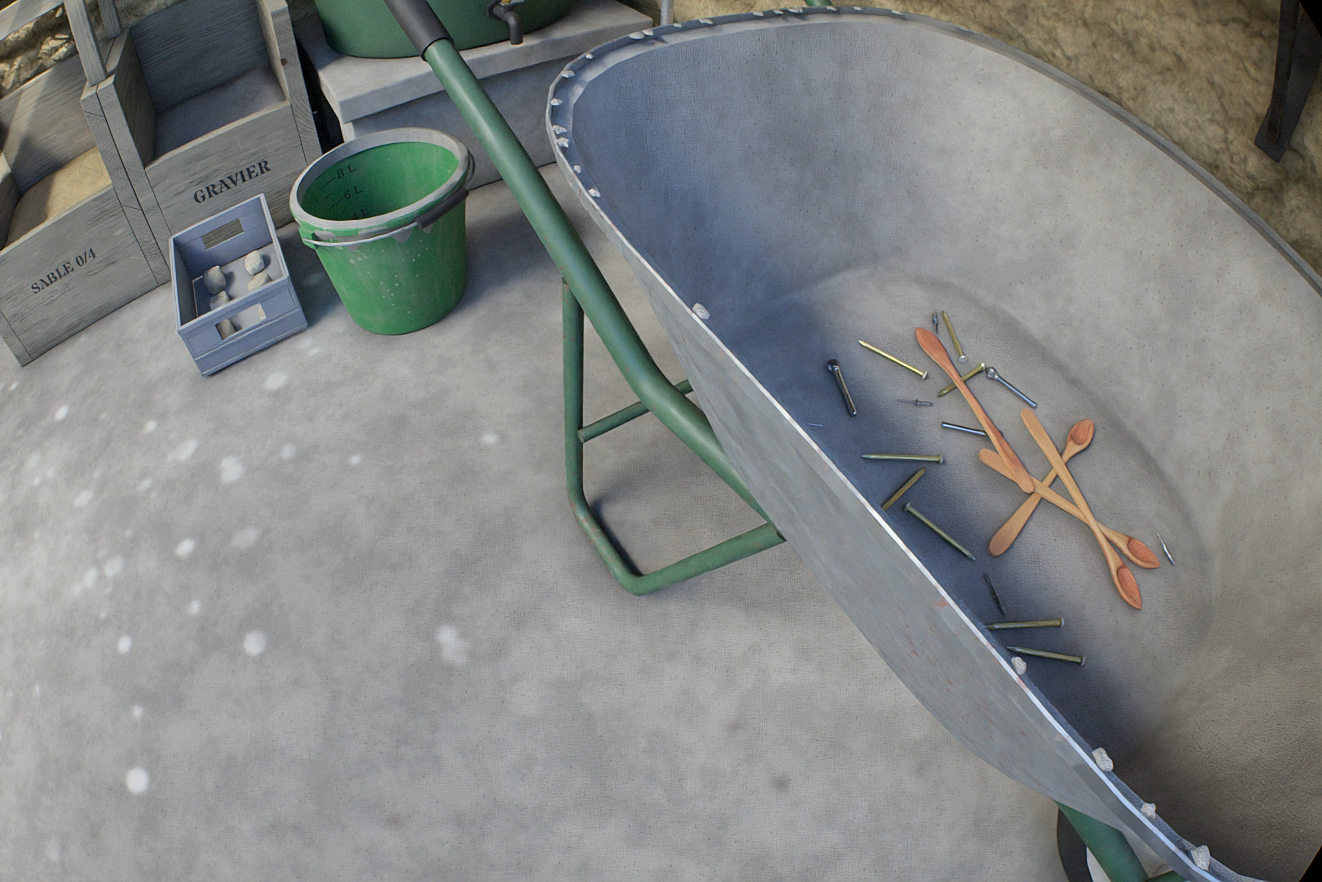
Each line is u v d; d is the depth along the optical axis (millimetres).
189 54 1231
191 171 1075
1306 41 324
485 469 951
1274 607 413
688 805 697
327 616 816
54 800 609
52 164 1169
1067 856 577
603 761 726
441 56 608
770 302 699
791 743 738
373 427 989
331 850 642
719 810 693
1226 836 236
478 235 1251
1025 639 491
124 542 857
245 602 818
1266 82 405
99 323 1138
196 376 1048
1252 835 222
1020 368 667
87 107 843
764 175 641
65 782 628
